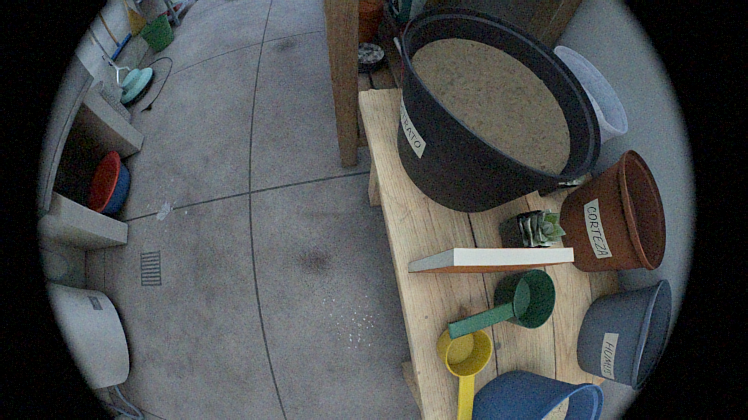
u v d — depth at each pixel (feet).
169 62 3.657
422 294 1.024
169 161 2.883
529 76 0.877
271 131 3.055
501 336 0.963
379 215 2.760
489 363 0.921
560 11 0.906
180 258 2.480
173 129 3.062
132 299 2.220
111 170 2.613
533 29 1.227
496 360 0.934
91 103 1.568
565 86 0.773
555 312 0.994
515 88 0.847
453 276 1.052
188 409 1.829
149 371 1.914
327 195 2.808
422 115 0.722
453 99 0.776
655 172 0.702
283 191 2.803
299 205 2.759
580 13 0.859
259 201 2.754
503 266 0.574
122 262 2.363
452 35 0.907
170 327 2.190
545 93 0.847
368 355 2.288
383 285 2.528
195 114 3.150
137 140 2.835
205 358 2.127
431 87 0.784
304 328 2.350
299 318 2.380
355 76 1.546
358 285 2.519
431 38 0.881
